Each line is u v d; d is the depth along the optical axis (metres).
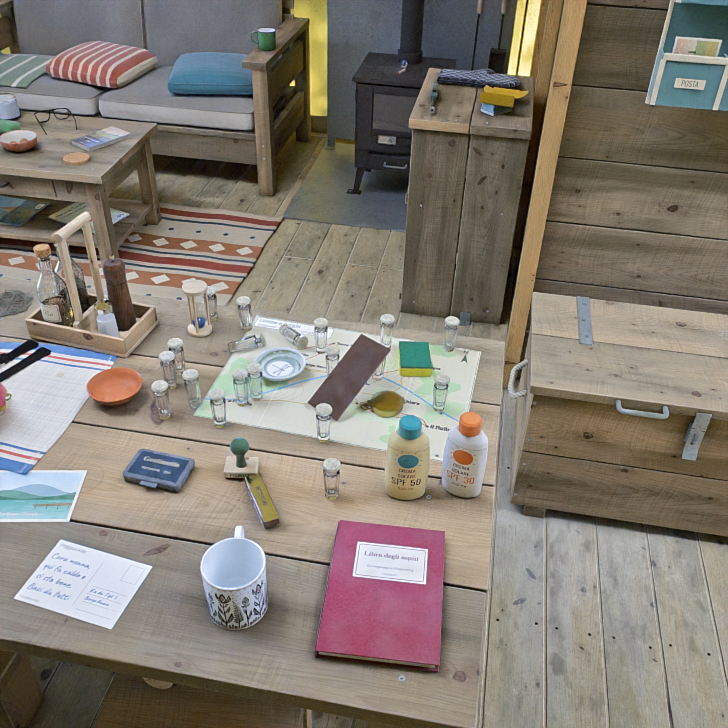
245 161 3.669
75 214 3.281
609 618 1.917
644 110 2.052
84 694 1.722
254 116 3.517
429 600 1.029
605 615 1.924
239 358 1.464
